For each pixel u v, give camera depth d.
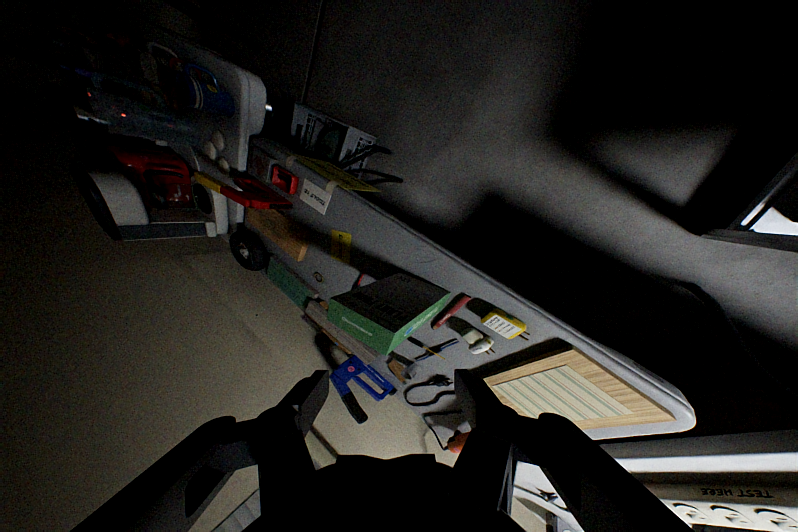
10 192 0.805
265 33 1.305
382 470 0.064
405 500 0.055
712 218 0.678
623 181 0.750
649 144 0.690
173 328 0.654
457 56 0.863
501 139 0.887
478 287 0.410
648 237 0.768
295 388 0.114
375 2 0.944
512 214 0.966
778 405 0.538
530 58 0.759
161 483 0.059
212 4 1.442
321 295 0.716
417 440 0.672
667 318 0.820
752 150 0.599
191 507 0.067
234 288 0.853
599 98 0.710
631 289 0.845
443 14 0.839
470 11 0.795
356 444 0.602
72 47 1.036
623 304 0.875
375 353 0.637
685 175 0.675
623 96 0.682
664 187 0.706
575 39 0.691
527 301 0.392
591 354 0.349
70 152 1.125
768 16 0.523
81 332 0.562
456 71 0.883
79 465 0.406
